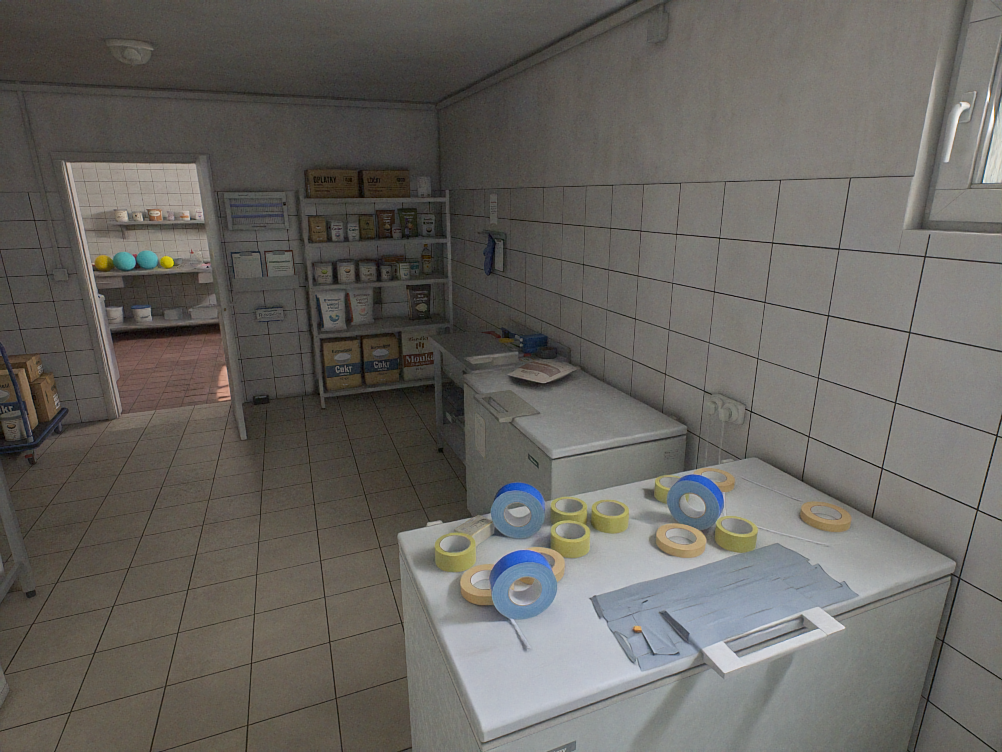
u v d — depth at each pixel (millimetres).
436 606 1338
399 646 2386
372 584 2767
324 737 1987
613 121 2720
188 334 7812
